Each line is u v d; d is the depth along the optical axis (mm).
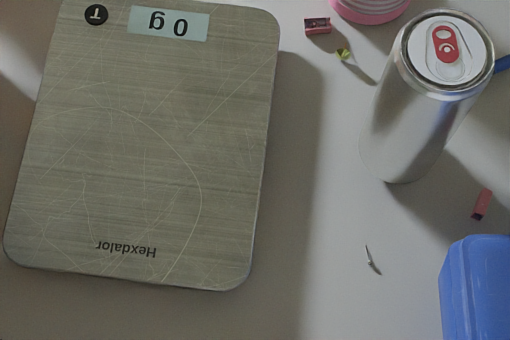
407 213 528
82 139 523
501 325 419
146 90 538
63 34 553
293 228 522
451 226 525
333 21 583
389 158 493
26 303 500
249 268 494
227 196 511
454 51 409
